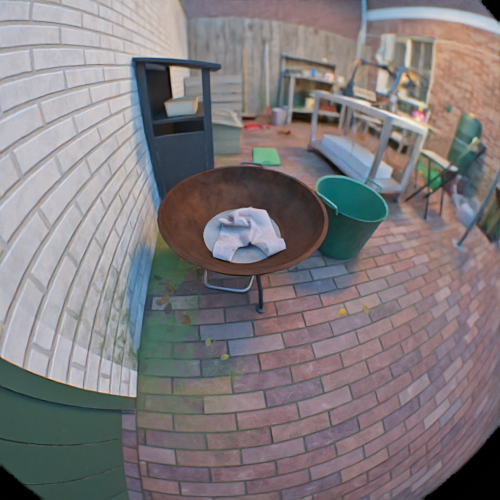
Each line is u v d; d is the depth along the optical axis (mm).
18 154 199
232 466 308
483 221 1011
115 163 605
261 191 894
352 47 2372
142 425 399
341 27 2244
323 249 946
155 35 859
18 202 210
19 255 207
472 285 653
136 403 463
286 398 495
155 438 369
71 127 347
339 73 2781
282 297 805
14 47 94
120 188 649
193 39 2311
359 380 499
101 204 516
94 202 478
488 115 693
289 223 777
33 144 234
